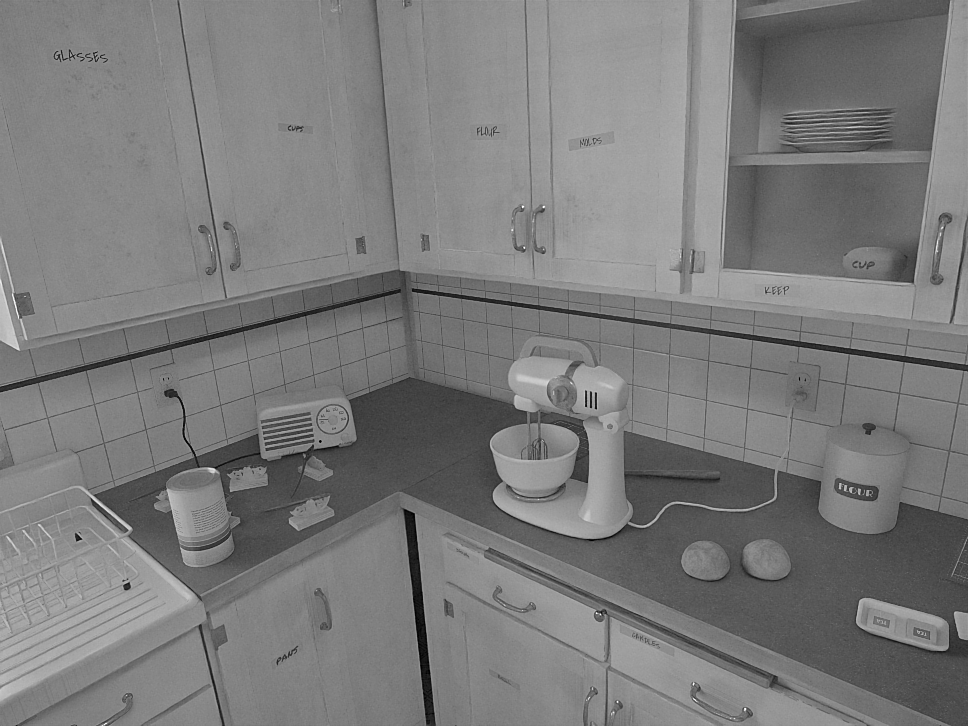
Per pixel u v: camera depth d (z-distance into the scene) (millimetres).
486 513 1508
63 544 1472
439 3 1566
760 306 1263
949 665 997
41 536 1505
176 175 1420
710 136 1221
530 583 1422
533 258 1577
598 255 1459
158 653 1237
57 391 1582
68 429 1615
